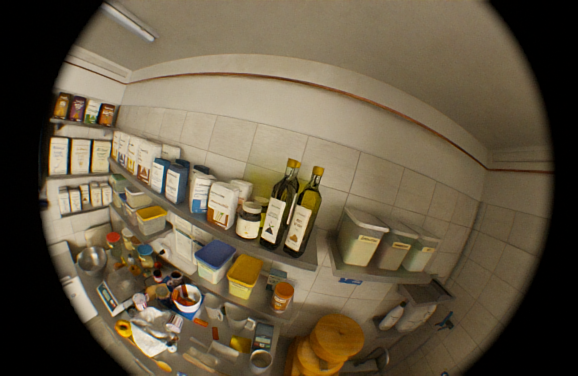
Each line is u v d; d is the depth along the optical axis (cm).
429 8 14.9
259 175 69.4
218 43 57.8
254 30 47.8
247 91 68.5
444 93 44.2
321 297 70.0
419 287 53.9
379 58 46.9
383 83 61.5
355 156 64.9
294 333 73.6
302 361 43.0
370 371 56.5
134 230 54.4
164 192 51.3
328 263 68.5
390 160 63.2
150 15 24.6
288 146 67.5
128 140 52.0
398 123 62.4
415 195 62.7
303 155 67.2
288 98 66.8
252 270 58.3
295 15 37.0
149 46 49.0
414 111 60.9
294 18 38.6
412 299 45.4
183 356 26.1
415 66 40.8
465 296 38.8
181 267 78.9
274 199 42.9
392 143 63.3
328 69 64.0
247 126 68.8
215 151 71.0
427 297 44.6
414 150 62.2
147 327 28.2
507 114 21.7
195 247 75.6
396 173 63.3
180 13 30.9
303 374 38.3
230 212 46.0
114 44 30.6
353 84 63.5
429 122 60.1
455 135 58.2
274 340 58.5
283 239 52.9
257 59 67.0
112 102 70.4
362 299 67.9
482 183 56.1
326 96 65.2
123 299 30.0
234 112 69.4
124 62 58.0
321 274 69.2
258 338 54.3
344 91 59.3
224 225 45.7
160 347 23.1
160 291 49.2
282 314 48.5
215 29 46.3
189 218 44.9
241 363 37.1
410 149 62.4
